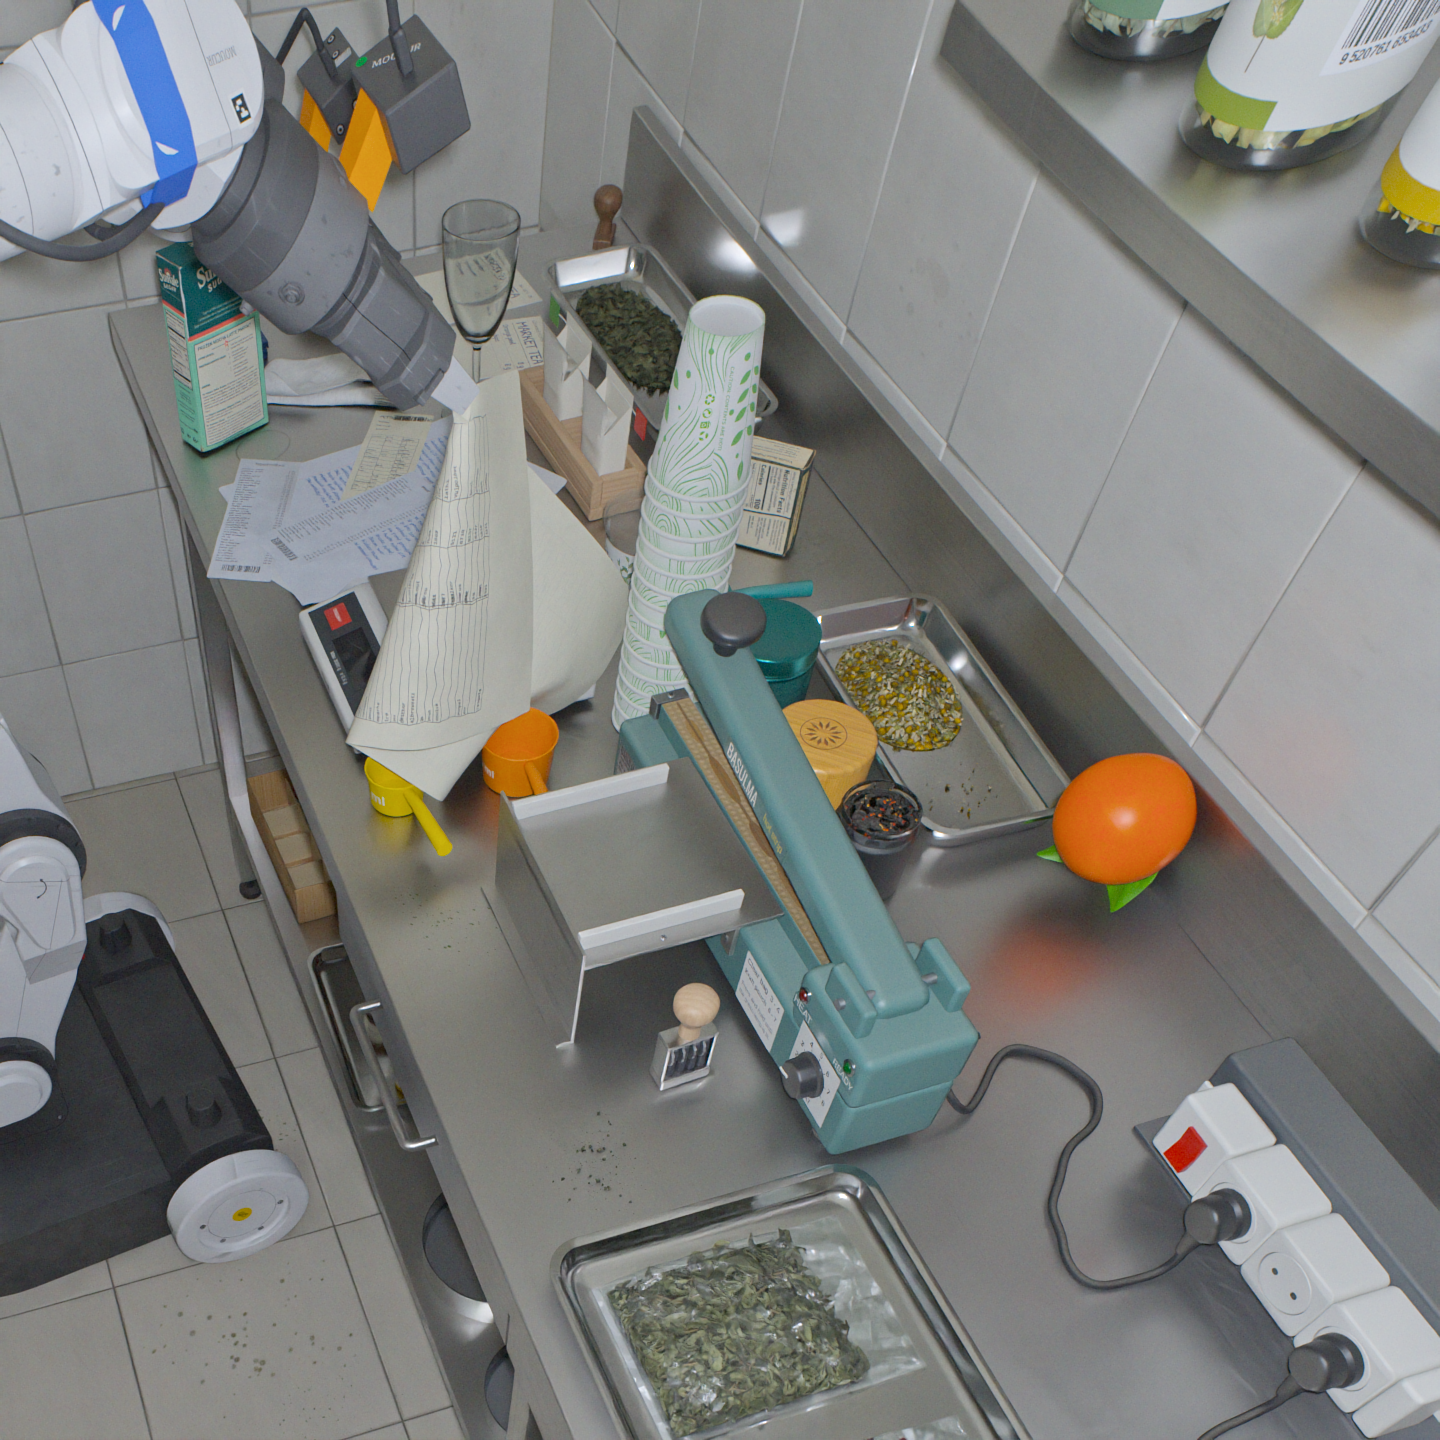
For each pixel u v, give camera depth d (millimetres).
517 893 1146
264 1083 2225
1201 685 1111
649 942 1054
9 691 2348
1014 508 1255
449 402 997
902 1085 988
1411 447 688
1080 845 1118
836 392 1424
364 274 896
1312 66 759
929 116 1250
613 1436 947
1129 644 1170
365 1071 1956
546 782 1262
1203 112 797
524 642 1165
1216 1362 973
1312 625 1009
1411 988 1009
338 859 1221
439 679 1115
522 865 1114
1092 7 853
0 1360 1981
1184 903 1159
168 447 1523
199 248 873
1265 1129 945
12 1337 1999
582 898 1077
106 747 2492
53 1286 2040
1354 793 1011
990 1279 1007
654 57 1638
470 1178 1054
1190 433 1066
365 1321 2008
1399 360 705
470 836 1233
